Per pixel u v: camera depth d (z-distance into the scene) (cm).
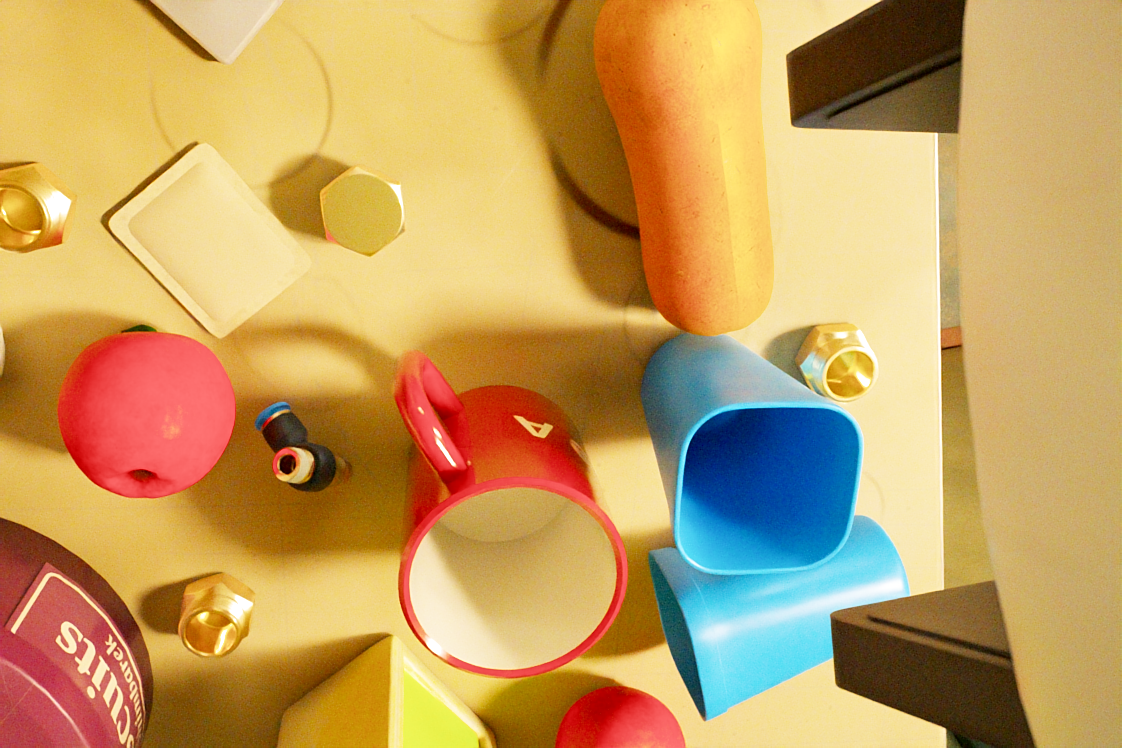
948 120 6.2
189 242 38.4
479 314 41.4
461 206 39.8
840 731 51.4
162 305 39.7
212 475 42.4
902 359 44.5
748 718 50.4
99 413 34.9
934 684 5.2
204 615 44.2
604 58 34.8
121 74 36.6
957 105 5.9
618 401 43.6
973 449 116.1
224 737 47.0
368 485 43.5
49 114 36.8
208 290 39.1
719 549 36.4
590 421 43.7
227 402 37.6
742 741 50.9
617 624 47.5
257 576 44.3
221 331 40.0
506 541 44.5
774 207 41.4
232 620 42.4
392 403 42.3
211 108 37.4
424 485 36.4
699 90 33.8
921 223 42.4
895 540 47.8
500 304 41.4
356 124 38.3
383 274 40.4
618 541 35.2
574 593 39.1
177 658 45.2
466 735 46.4
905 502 47.1
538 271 41.1
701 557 35.6
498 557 43.3
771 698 50.1
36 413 40.6
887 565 42.7
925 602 6.1
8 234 36.9
